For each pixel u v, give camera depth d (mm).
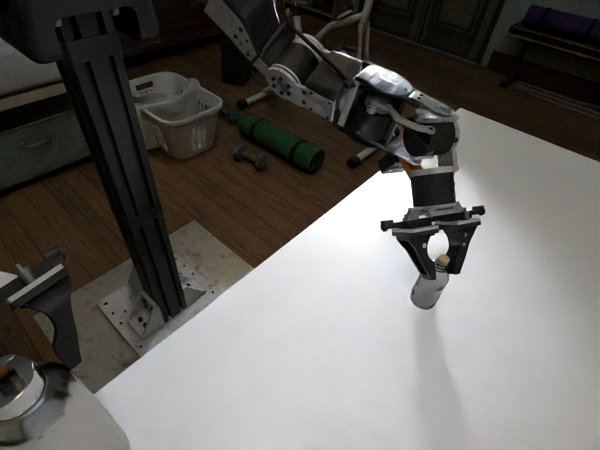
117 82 490
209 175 1993
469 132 961
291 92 543
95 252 1574
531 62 3078
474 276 619
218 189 1915
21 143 1686
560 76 2988
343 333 530
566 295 603
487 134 960
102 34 438
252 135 2171
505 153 900
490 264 641
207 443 421
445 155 521
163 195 1856
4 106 1581
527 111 2774
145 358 486
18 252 1548
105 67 460
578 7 2716
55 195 1808
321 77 509
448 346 525
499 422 456
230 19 497
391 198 751
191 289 846
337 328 535
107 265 1529
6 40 400
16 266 284
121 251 1586
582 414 469
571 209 762
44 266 303
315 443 428
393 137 556
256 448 421
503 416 462
